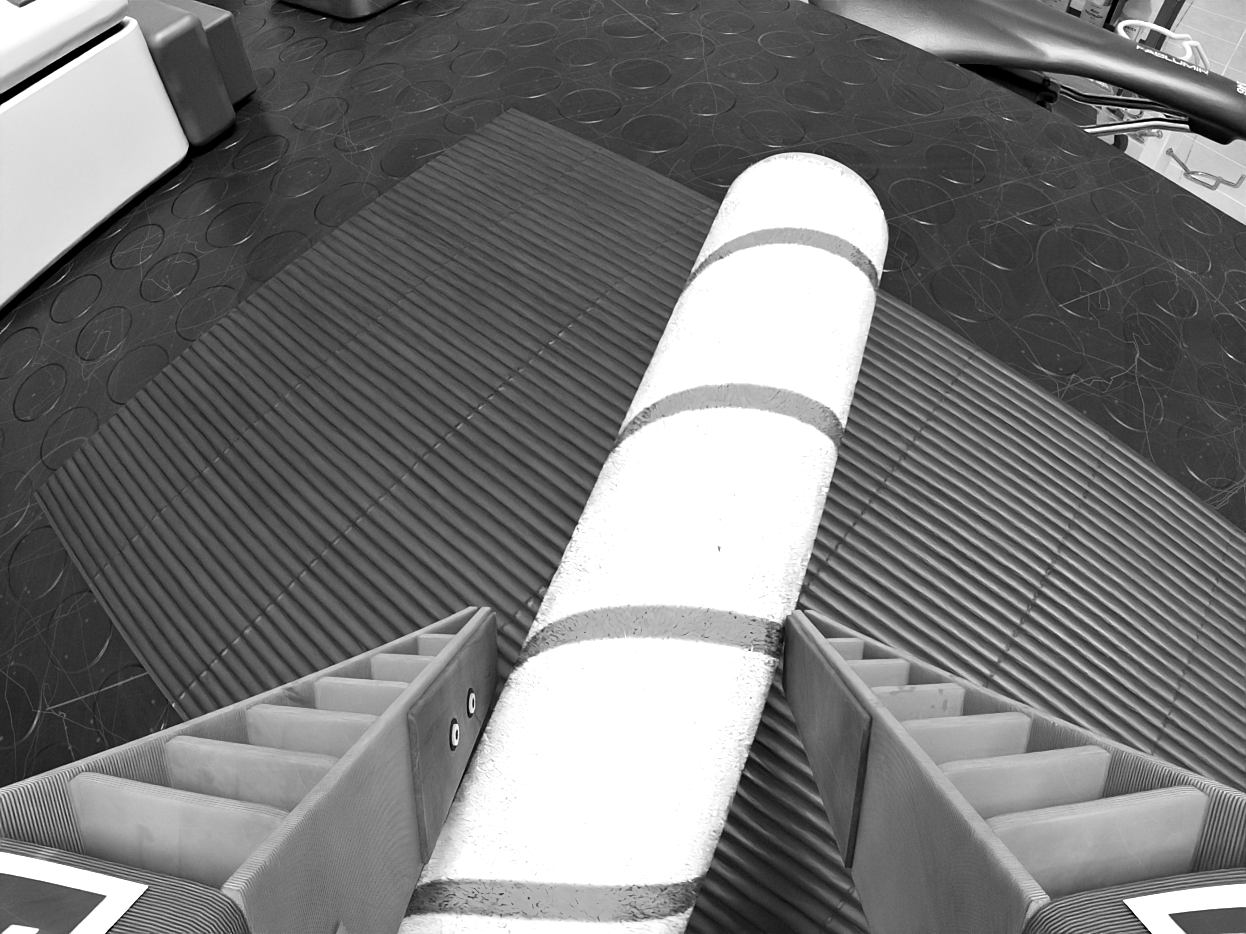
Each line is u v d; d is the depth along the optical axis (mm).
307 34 343
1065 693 166
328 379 221
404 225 253
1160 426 208
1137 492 192
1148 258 245
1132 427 208
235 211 271
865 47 315
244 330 233
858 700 98
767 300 169
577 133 281
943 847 64
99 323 246
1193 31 2119
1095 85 1559
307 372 223
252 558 193
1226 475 198
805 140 276
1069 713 164
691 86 296
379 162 279
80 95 229
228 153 292
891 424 206
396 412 214
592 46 316
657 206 252
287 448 209
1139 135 1332
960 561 185
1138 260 245
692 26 324
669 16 330
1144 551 183
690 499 146
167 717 175
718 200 259
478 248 245
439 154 279
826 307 173
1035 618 176
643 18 329
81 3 211
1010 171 269
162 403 220
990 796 72
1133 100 351
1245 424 207
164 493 204
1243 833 55
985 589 181
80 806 62
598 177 261
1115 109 1565
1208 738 156
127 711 175
